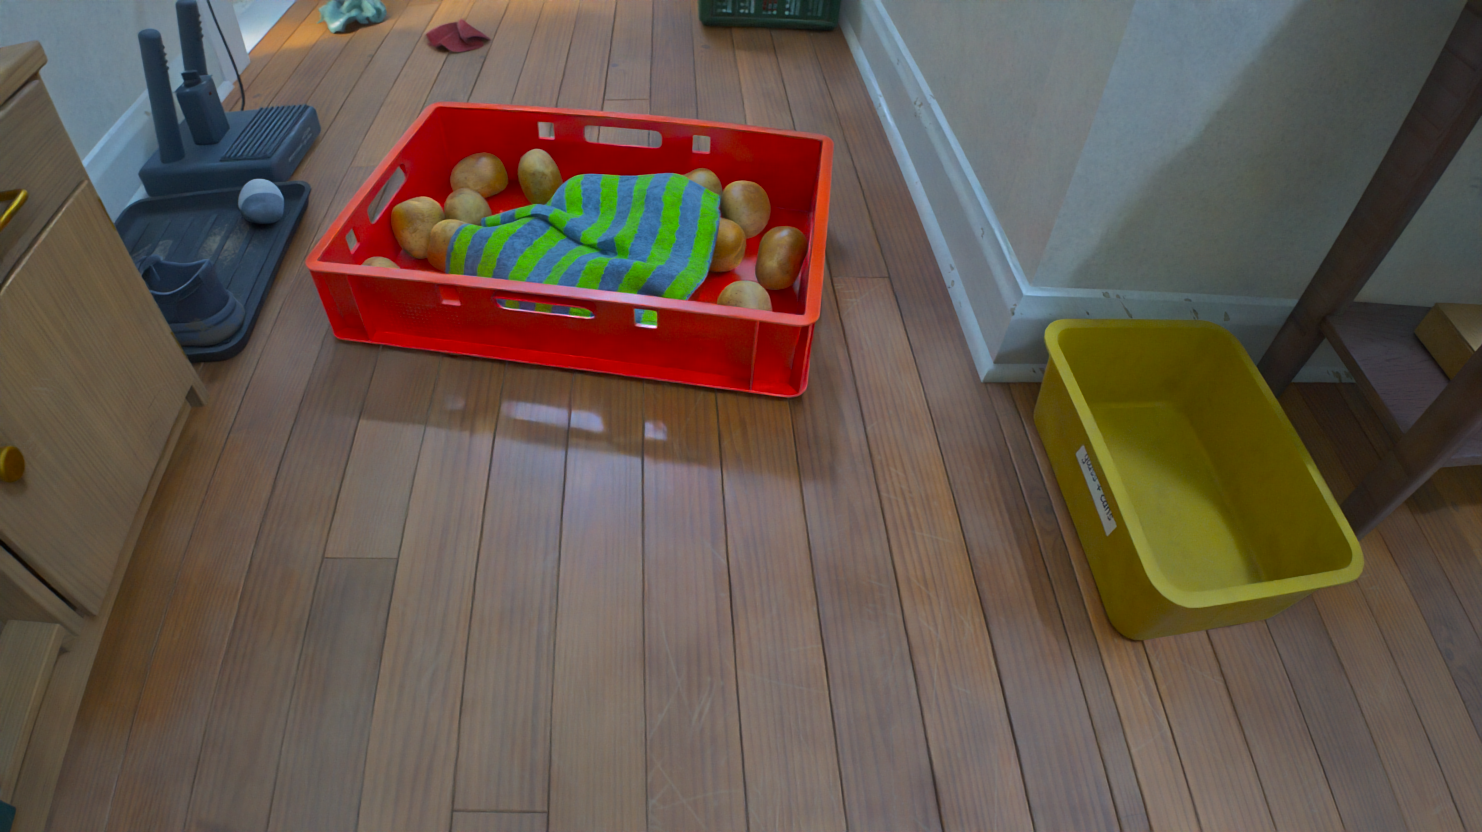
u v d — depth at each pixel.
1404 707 0.693
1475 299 0.945
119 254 0.668
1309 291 0.807
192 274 0.911
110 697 0.630
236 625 0.696
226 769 0.606
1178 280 0.896
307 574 0.739
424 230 1.009
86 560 0.613
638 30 1.568
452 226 0.979
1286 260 0.877
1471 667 0.722
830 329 1.006
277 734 0.633
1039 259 0.866
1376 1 0.610
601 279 0.927
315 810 0.595
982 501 0.848
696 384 0.914
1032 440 0.908
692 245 1.000
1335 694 0.705
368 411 0.878
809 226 1.051
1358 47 0.650
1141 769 0.659
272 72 1.433
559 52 1.486
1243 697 0.705
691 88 1.403
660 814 0.623
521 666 0.700
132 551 0.732
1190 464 0.894
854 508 0.834
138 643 0.669
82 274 0.612
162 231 1.071
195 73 1.056
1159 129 0.732
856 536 0.812
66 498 0.590
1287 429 0.776
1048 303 0.898
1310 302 0.807
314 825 0.587
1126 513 0.693
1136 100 0.706
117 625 0.678
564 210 1.063
